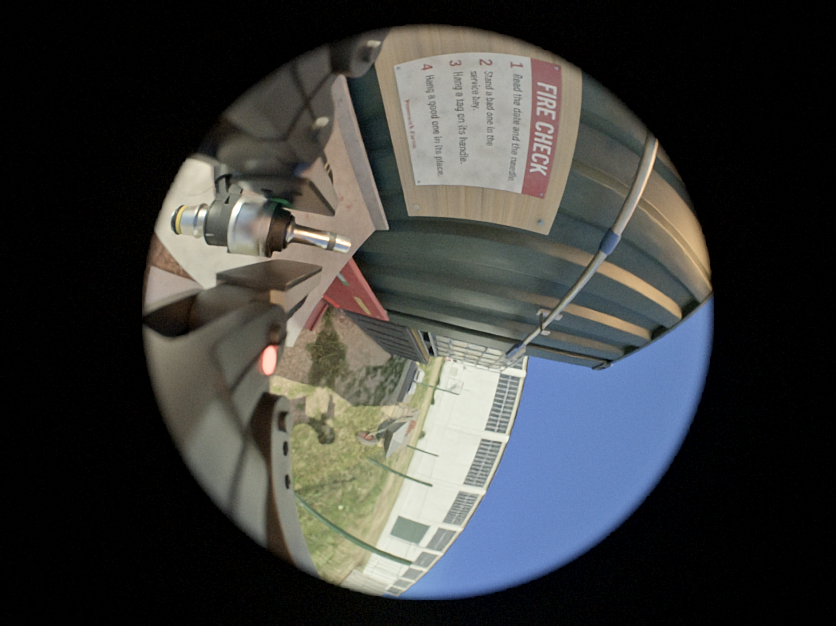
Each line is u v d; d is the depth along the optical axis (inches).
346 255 15.85
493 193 11.11
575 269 15.44
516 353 33.67
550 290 22.25
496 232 17.64
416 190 13.08
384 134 10.70
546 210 10.22
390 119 7.13
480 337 41.03
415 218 20.36
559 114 3.14
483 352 66.52
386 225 18.25
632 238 7.61
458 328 42.53
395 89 4.59
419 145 9.03
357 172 12.31
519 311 27.25
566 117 3.05
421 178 11.80
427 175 11.41
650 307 10.70
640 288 10.82
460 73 2.90
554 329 30.04
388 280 32.79
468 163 9.49
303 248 10.63
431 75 3.34
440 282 28.64
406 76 3.48
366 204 15.91
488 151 8.08
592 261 10.54
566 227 13.23
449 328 42.94
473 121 6.29
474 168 9.71
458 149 8.66
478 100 4.66
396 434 112.05
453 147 8.61
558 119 3.52
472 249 20.03
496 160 8.49
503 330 34.79
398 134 8.36
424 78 3.62
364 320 62.43
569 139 4.38
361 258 31.84
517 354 33.69
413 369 167.05
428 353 92.96
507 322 33.56
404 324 50.67
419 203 14.30
